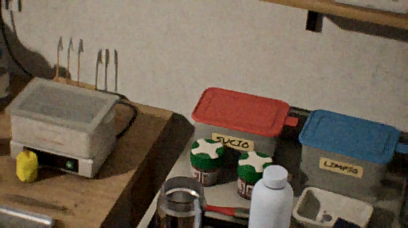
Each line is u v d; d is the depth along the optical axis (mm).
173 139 2185
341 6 1710
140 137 2027
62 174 1904
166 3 2005
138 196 2186
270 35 1968
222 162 1886
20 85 2170
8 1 2117
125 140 2015
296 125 2031
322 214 1844
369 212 1815
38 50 2172
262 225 1622
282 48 1975
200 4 1981
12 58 2165
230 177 1930
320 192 1862
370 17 1698
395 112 1971
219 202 1861
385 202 1892
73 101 1943
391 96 1955
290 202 1608
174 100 2128
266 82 2029
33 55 2184
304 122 2021
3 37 2184
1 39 2189
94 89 2093
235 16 1970
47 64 2185
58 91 1942
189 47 2043
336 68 1960
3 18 2156
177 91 2113
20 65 2170
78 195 1852
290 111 2019
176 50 2058
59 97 1949
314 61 1968
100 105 1927
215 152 1870
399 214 1838
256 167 1836
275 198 1592
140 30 2059
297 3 1727
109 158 1958
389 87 1945
